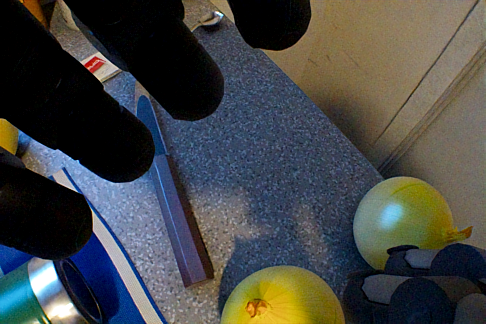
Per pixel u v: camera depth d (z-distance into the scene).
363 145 1.044
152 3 0.083
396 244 0.234
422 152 0.940
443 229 0.224
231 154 0.339
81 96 0.091
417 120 0.809
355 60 0.914
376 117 0.944
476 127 0.752
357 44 0.880
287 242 0.296
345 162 0.352
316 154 0.353
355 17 0.841
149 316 0.245
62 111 0.088
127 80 0.376
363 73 0.911
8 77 0.067
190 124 0.353
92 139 0.094
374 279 0.114
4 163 0.074
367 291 0.112
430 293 0.087
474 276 0.106
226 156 0.337
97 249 0.268
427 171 0.952
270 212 0.310
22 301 0.170
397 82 0.825
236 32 0.449
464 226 0.905
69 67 0.085
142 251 0.274
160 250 0.277
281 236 0.298
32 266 0.187
